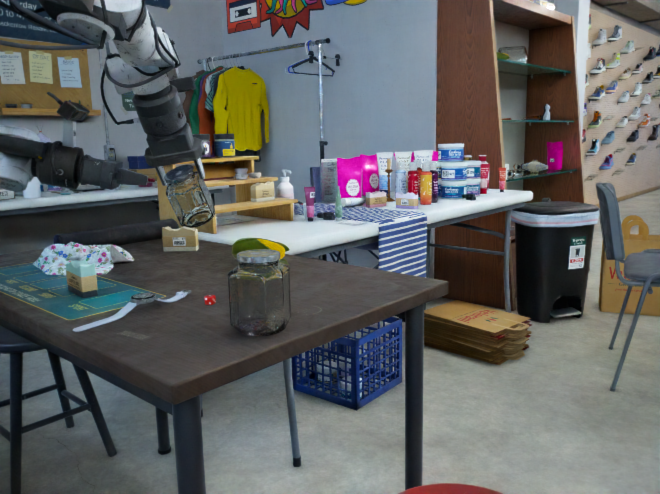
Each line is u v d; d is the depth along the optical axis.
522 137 4.523
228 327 0.935
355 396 2.240
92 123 4.068
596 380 2.475
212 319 0.978
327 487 1.763
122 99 4.212
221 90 4.115
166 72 1.052
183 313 1.015
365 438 2.043
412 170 2.536
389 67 3.769
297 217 2.179
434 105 3.593
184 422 0.786
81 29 0.840
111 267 1.376
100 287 1.205
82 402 1.996
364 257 4.141
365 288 1.155
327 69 3.956
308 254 1.802
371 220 2.029
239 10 4.618
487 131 3.396
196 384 0.748
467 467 1.853
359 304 1.047
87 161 1.199
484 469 1.840
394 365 2.447
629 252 3.295
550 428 2.085
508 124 4.322
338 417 2.199
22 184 1.184
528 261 3.212
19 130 1.200
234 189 4.986
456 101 3.499
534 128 4.496
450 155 2.682
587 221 3.127
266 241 1.376
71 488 1.785
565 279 3.180
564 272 3.168
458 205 2.436
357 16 3.877
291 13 4.259
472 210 2.484
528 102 4.498
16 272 1.359
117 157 4.231
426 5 3.529
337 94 4.087
